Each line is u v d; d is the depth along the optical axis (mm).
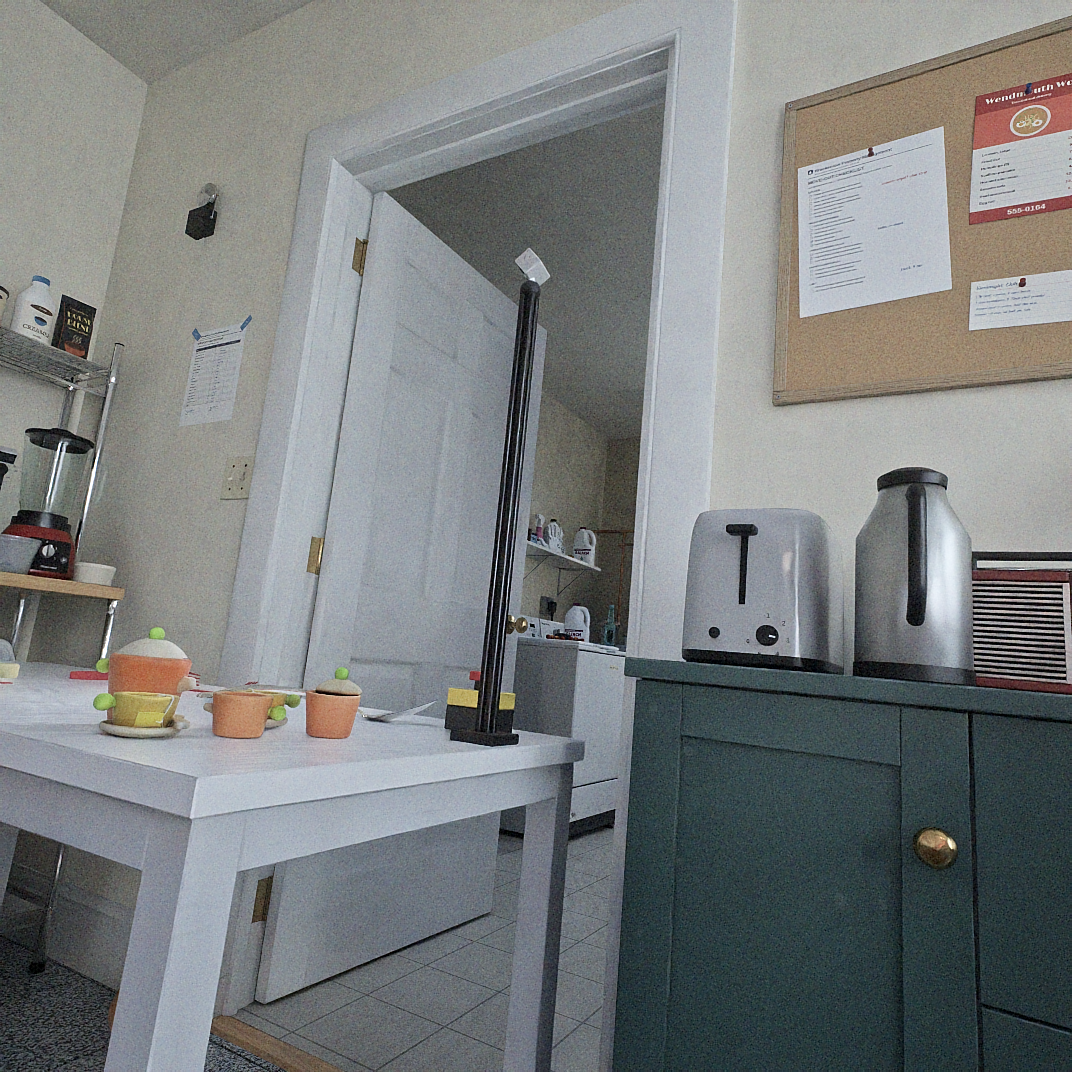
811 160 1267
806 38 1333
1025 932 627
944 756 679
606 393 4868
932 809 675
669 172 1396
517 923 952
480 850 2337
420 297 2140
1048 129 1093
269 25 2228
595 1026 1711
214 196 2159
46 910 1751
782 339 1221
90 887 1826
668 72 1471
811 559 839
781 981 714
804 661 813
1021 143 1107
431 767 715
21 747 604
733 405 1258
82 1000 1625
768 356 1245
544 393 4932
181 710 912
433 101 1767
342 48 2024
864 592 766
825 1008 692
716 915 754
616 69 1545
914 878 672
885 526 758
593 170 2725
